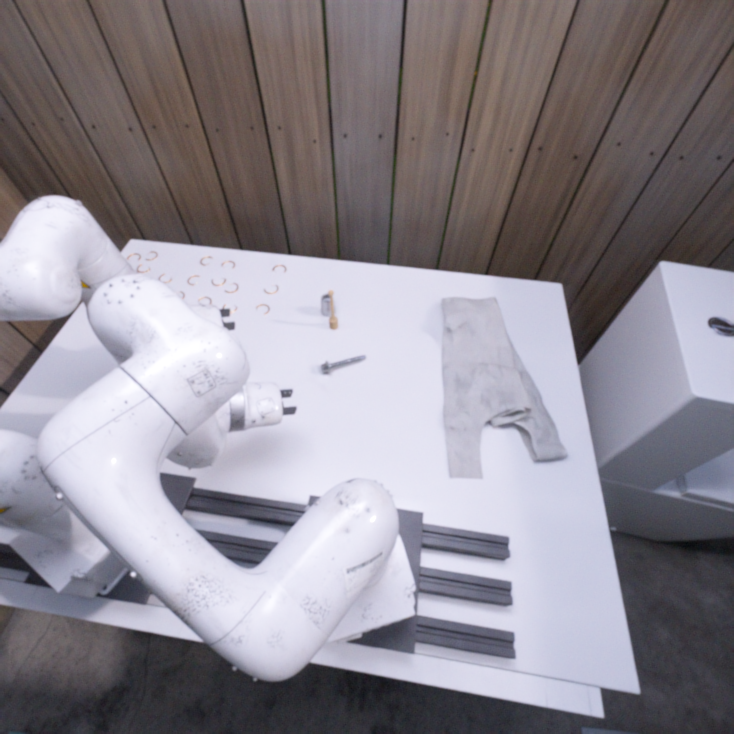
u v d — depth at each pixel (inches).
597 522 24.91
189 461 20.11
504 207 39.37
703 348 29.08
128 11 29.16
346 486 13.87
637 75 29.67
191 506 24.24
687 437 30.75
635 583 48.20
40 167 40.19
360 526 12.82
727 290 32.55
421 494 25.86
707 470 38.74
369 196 39.82
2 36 31.10
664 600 47.20
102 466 10.94
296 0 27.82
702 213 38.15
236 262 38.71
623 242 41.50
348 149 36.15
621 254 42.73
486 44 28.90
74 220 18.23
